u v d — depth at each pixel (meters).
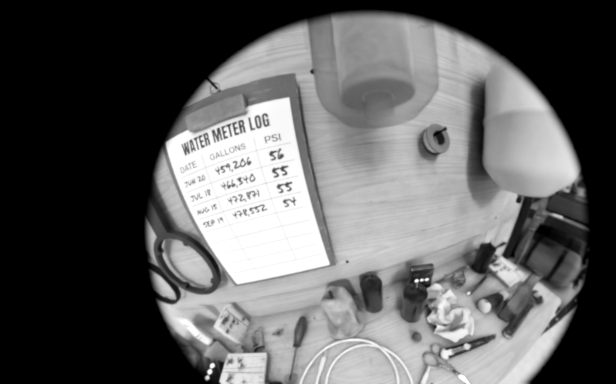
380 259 0.312
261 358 0.200
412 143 0.215
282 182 0.168
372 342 0.247
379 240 0.286
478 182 0.301
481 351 0.192
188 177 0.116
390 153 0.214
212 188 0.136
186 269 0.178
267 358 0.213
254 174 0.151
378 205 0.250
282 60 0.108
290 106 0.130
